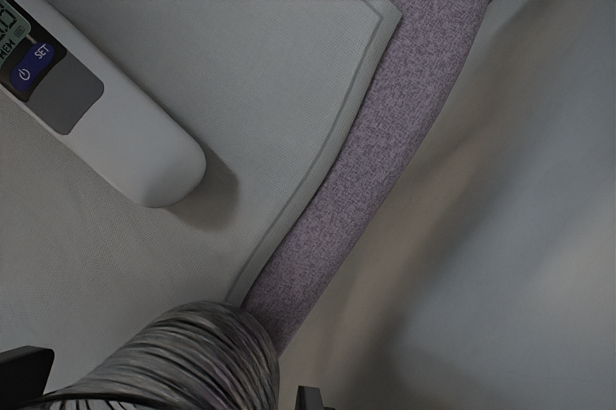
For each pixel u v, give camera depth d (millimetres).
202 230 139
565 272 153
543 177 210
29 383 81
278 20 128
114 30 132
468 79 558
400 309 289
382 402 231
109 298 145
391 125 132
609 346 118
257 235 138
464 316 202
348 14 126
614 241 140
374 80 130
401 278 327
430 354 212
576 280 145
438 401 181
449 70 129
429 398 189
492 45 541
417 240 347
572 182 183
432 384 193
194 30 130
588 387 116
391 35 126
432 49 128
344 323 411
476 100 444
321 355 421
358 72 128
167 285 143
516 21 490
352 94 129
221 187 137
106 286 145
